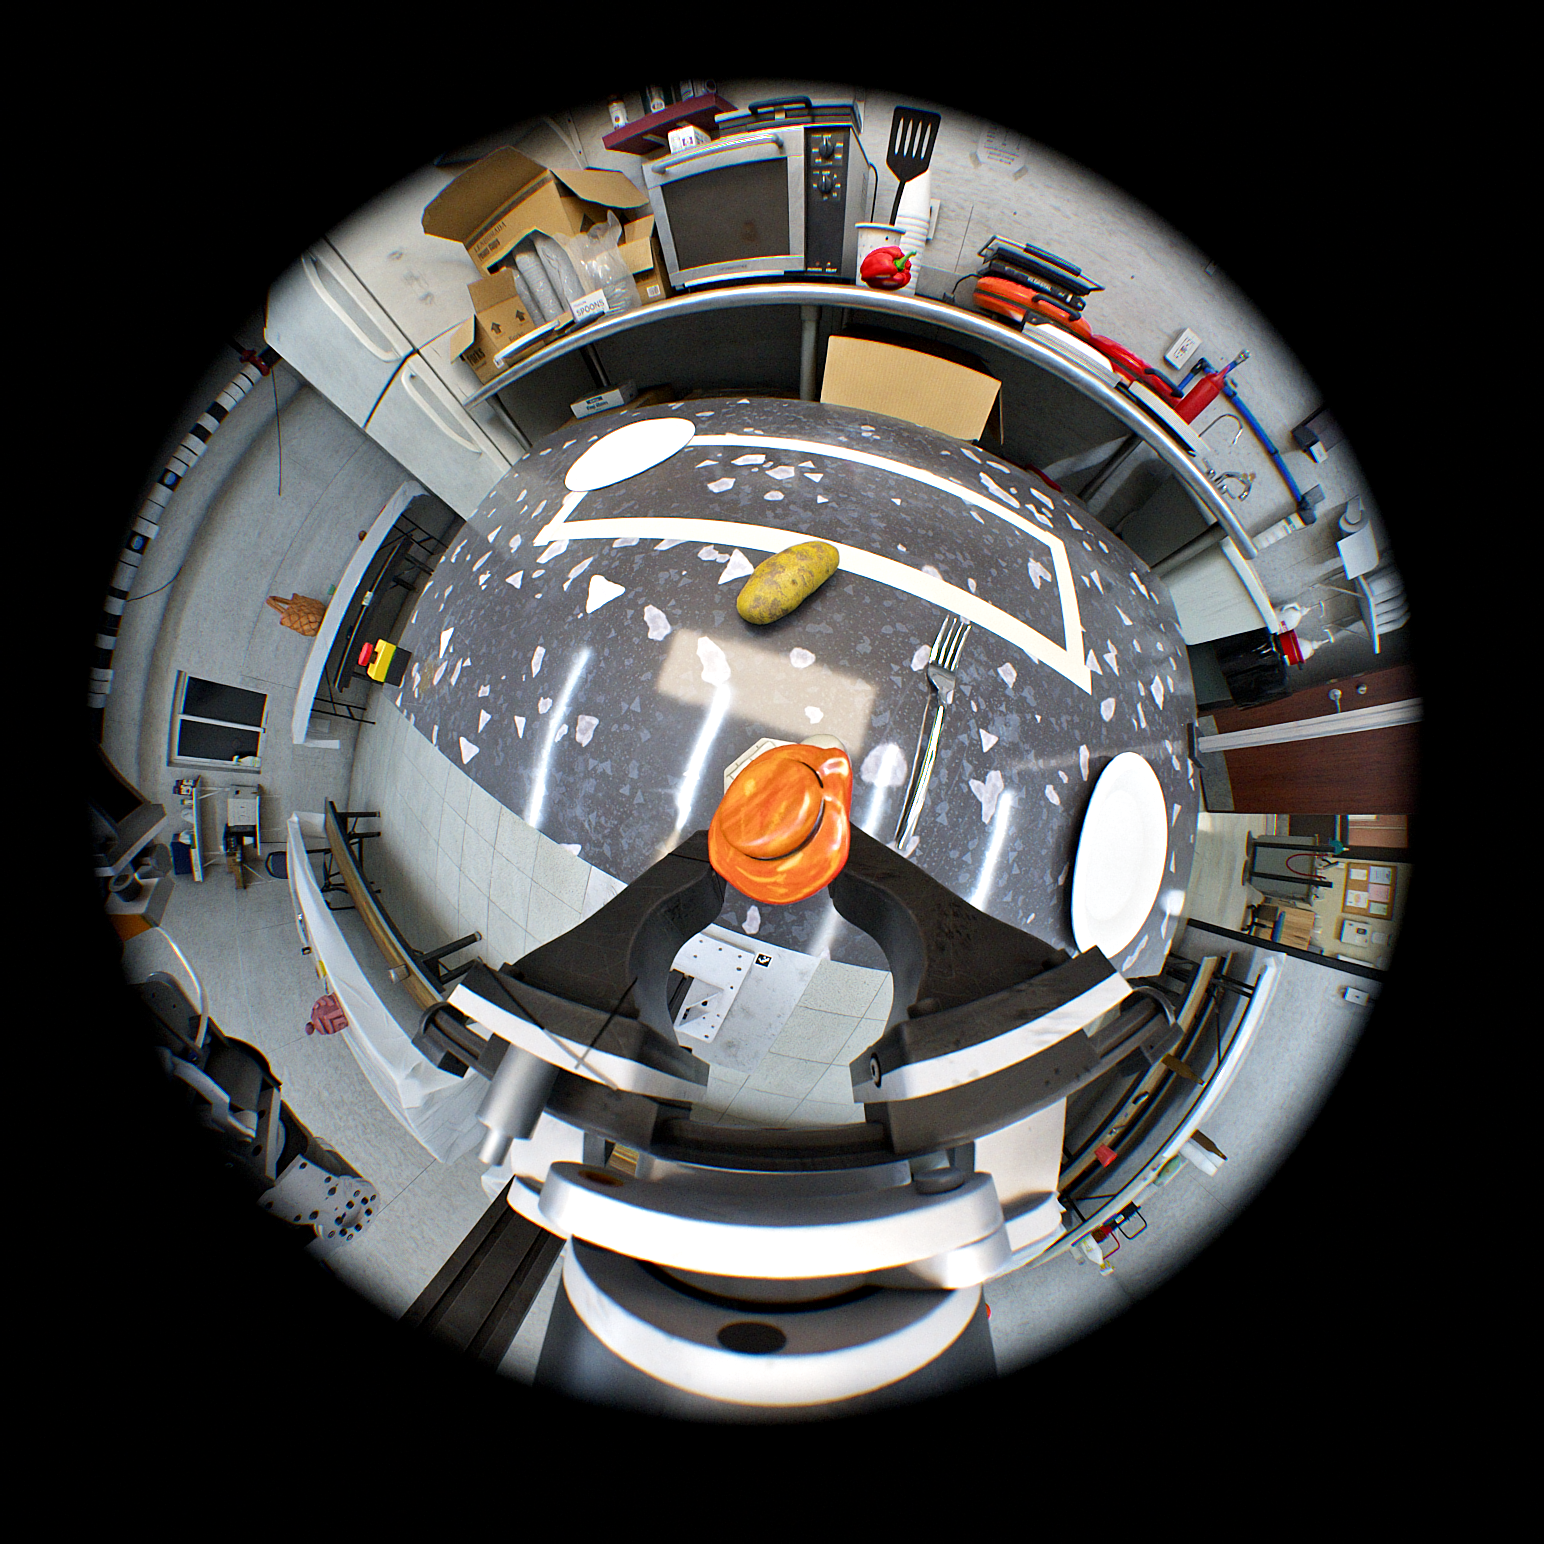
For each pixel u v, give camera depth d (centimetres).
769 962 38.9
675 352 49.9
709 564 21.7
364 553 69.1
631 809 19.6
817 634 20.0
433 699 24.1
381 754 119.1
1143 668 16.1
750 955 38.4
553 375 42.5
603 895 42.6
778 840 5.4
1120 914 13.0
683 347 47.7
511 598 24.3
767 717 19.5
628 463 24.6
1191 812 12.4
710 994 35.6
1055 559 19.0
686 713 20.1
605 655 21.4
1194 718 13.6
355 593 91.8
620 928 5.3
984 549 19.9
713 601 21.1
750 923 17.8
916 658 19.1
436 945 93.7
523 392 39.4
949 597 19.5
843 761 6.1
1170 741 14.4
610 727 20.5
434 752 108.5
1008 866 16.4
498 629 23.8
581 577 23.2
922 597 19.7
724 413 26.6
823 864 5.7
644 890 6.6
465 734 22.4
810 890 5.9
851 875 6.6
